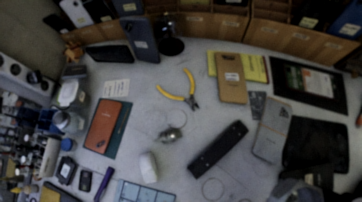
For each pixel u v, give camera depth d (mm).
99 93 434
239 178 235
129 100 383
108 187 383
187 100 302
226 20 202
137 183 348
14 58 360
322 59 109
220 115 268
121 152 378
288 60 170
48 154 442
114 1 274
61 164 448
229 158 252
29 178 548
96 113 415
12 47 339
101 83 436
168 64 338
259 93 219
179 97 312
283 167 183
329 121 116
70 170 427
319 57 112
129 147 369
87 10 313
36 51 413
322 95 123
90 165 418
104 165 397
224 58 251
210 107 281
